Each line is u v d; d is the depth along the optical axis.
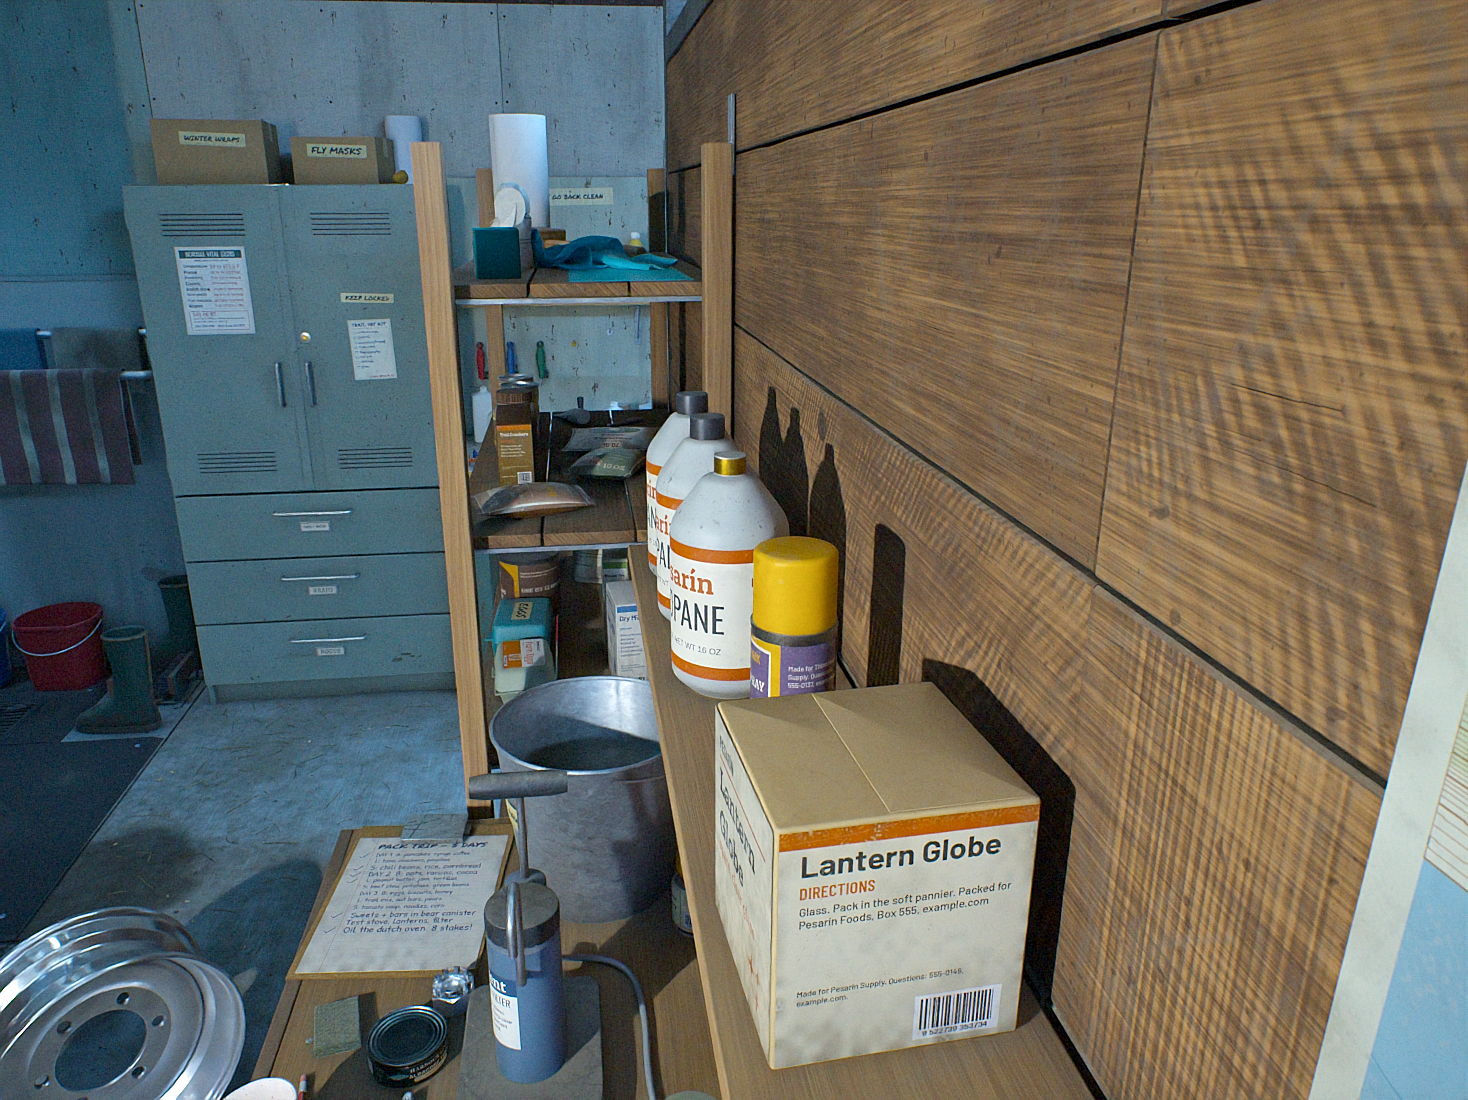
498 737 1.361
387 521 3.696
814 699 0.559
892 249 0.724
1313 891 0.327
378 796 3.254
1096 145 0.440
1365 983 0.304
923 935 0.475
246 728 3.681
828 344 0.917
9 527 4.001
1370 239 0.292
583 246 1.720
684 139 1.957
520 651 1.838
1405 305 0.281
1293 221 0.323
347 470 3.623
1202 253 0.370
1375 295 0.291
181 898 2.778
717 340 1.440
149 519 4.058
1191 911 0.395
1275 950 0.347
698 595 0.812
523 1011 1.036
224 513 3.616
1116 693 0.443
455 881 1.418
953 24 0.594
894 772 0.486
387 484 3.656
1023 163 0.511
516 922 0.973
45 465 3.677
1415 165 0.276
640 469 1.862
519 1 3.671
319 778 3.357
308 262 3.399
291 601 3.742
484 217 2.293
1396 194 0.282
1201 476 0.376
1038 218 0.498
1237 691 0.362
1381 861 0.296
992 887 0.474
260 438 3.553
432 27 3.662
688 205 1.946
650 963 1.269
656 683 0.874
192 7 3.553
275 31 3.606
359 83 3.688
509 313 3.976
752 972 0.506
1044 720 0.517
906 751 0.505
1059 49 0.472
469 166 3.816
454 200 3.828
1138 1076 0.439
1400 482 0.285
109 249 3.752
